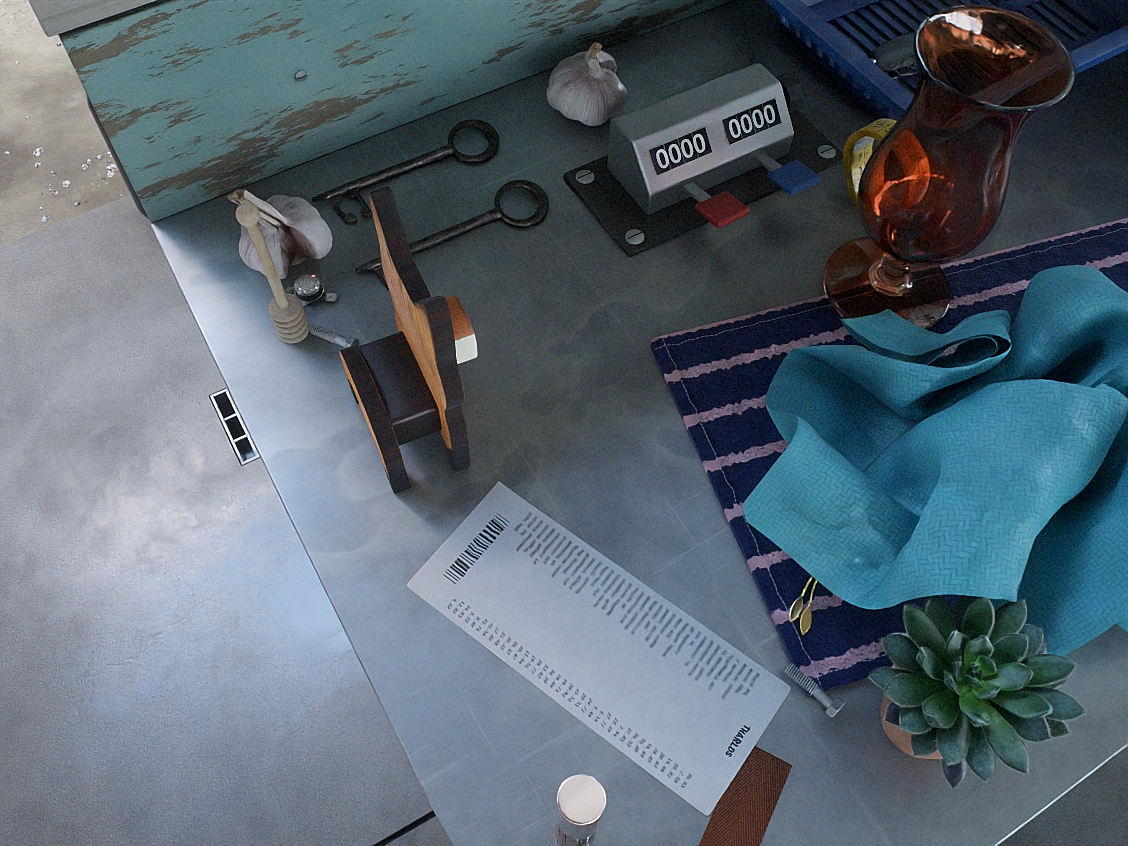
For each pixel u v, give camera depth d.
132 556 1.393
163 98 0.573
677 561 0.518
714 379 0.574
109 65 0.539
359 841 1.199
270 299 0.607
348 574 0.512
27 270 1.668
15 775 1.232
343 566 0.515
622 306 0.606
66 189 1.768
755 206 0.651
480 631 0.496
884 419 0.553
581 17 0.698
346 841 1.198
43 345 1.585
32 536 1.407
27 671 1.303
